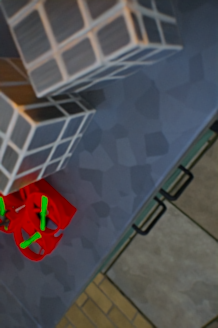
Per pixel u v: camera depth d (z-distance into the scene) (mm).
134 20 105
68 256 248
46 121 149
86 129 197
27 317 309
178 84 156
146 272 1359
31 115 146
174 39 139
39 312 295
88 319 1317
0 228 253
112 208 206
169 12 140
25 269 287
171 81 157
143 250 1330
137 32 106
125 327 1367
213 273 1176
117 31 105
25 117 144
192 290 1254
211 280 1191
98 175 204
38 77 131
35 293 290
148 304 1411
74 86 140
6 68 168
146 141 176
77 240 236
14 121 149
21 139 150
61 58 122
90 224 223
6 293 318
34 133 147
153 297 1382
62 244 248
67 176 221
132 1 107
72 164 214
